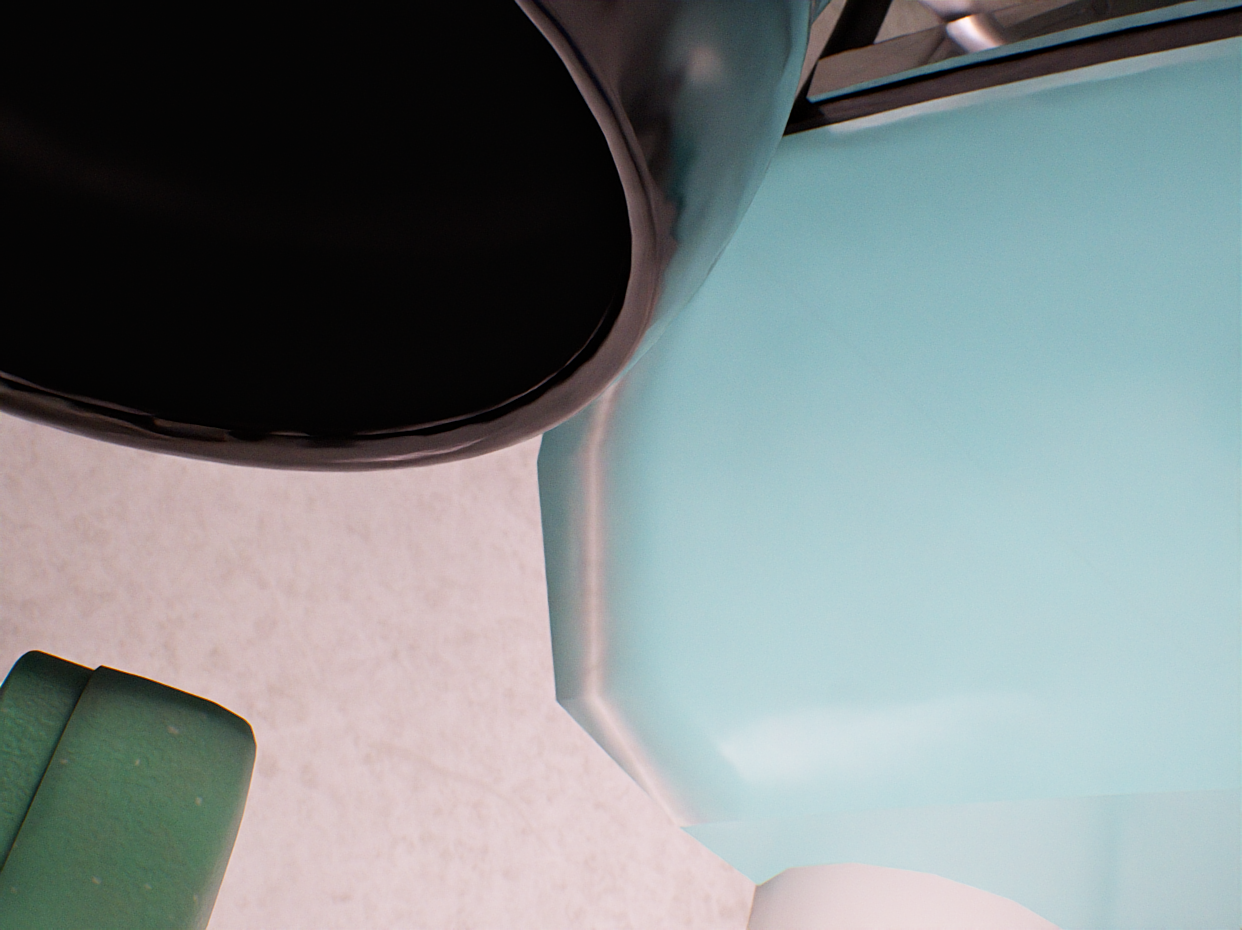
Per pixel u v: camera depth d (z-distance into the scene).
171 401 0.225
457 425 0.213
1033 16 0.323
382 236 0.232
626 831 0.464
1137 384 0.296
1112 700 0.296
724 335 0.332
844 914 0.328
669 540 0.329
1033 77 0.324
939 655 0.305
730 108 0.185
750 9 0.182
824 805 0.322
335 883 0.423
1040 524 0.300
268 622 0.421
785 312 0.327
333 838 0.424
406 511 0.442
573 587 0.337
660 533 0.330
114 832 0.135
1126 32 0.317
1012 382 0.304
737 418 0.325
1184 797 0.298
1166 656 0.291
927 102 0.331
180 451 0.224
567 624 0.337
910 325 0.316
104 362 0.227
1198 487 0.291
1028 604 0.300
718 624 0.323
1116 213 0.306
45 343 0.228
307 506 0.429
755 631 0.320
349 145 0.238
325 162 0.237
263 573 0.422
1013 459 0.303
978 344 0.309
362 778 0.429
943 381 0.310
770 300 0.330
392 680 0.436
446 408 0.215
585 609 0.335
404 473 0.443
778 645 0.318
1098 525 0.296
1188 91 0.307
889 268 0.321
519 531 0.458
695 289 0.199
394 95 0.242
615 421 0.337
